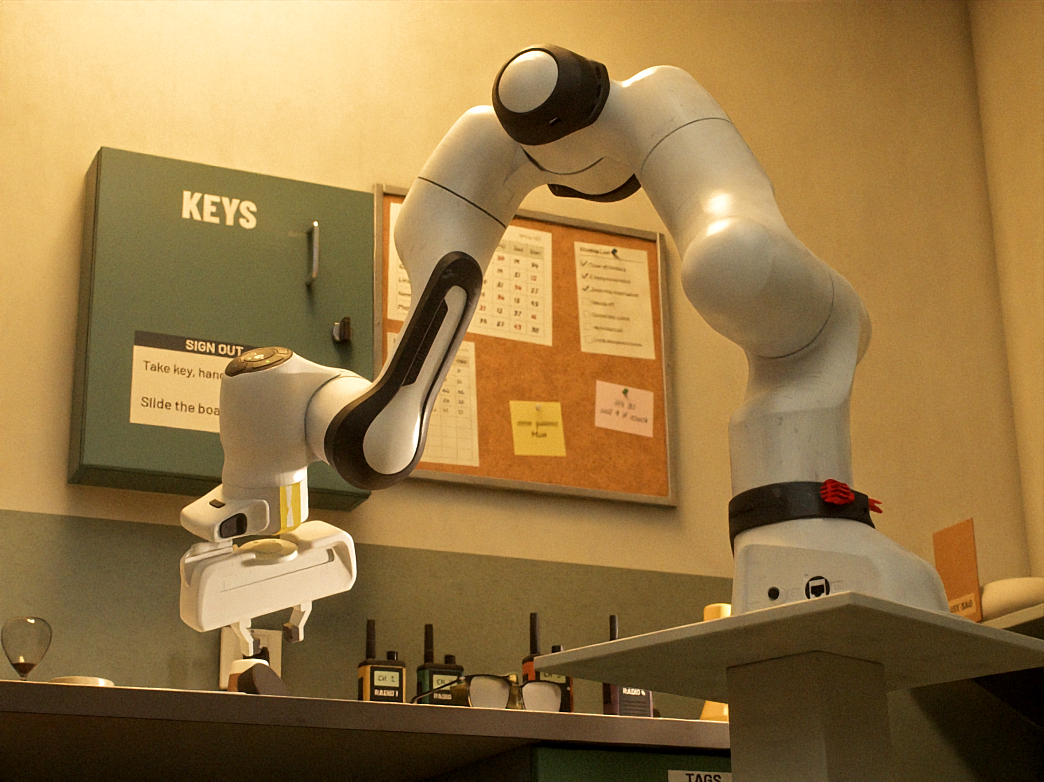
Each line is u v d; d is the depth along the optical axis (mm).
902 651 1572
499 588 2692
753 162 1778
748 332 1662
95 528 2467
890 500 3042
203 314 2515
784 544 1592
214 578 1896
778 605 1577
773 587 1575
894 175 3265
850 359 1715
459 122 1945
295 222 2617
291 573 1958
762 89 3197
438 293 1870
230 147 2727
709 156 1765
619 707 2274
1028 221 3238
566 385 2831
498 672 2651
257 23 2811
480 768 2095
